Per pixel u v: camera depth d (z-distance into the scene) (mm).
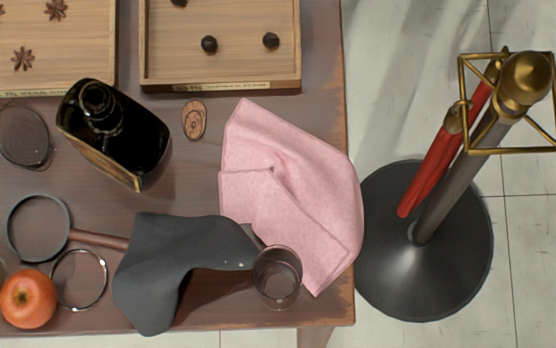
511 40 2048
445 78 2027
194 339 1899
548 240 1946
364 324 1906
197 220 1131
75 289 1121
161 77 1177
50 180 1152
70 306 1117
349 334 1901
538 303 1915
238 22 1194
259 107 1172
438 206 1576
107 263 1129
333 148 1160
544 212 1959
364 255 1911
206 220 1126
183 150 1161
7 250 1132
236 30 1191
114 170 1064
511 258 1937
